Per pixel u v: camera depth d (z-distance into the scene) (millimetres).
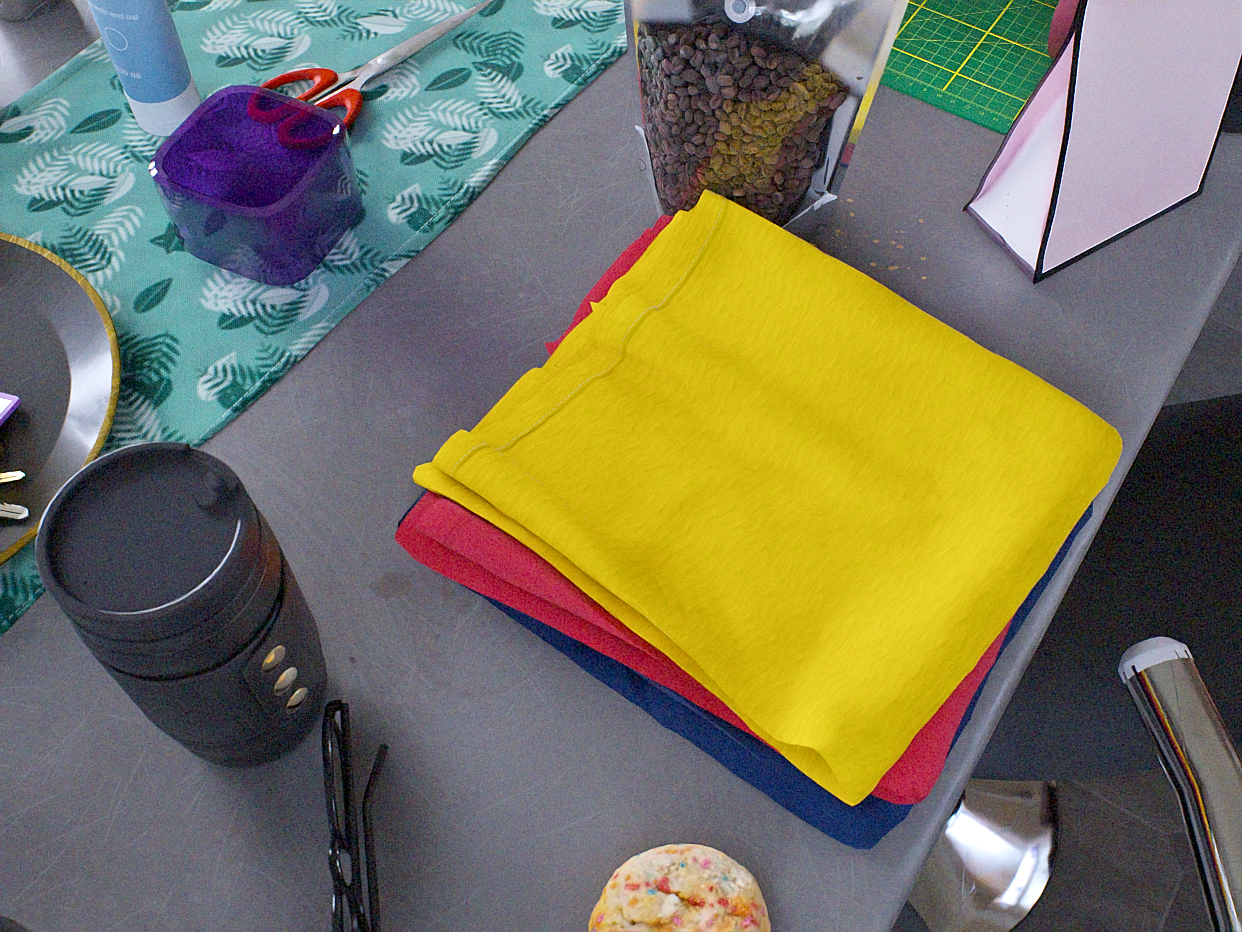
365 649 590
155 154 770
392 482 641
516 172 764
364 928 495
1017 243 718
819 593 578
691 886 510
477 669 585
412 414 665
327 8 848
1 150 772
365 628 596
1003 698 580
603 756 562
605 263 723
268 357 684
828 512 608
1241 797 526
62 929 520
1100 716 923
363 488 639
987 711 575
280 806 549
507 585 582
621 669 580
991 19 841
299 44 827
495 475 591
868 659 543
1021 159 692
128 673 460
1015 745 914
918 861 539
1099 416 665
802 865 536
